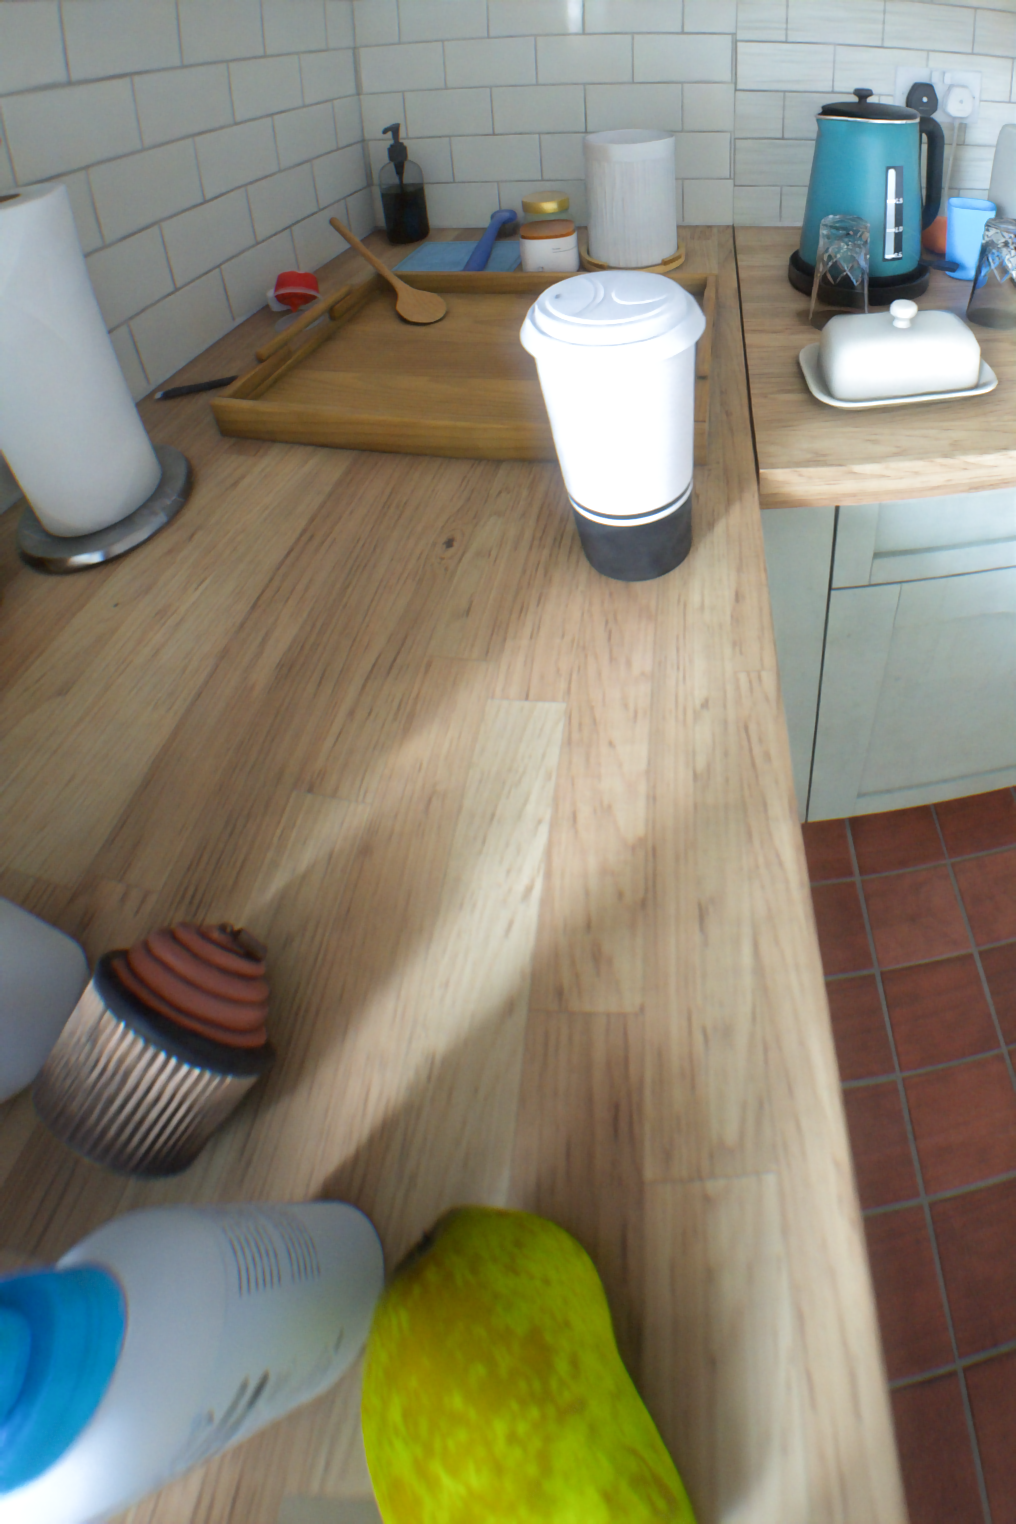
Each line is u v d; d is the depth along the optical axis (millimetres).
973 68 981
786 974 153
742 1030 133
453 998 127
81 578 241
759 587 345
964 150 1028
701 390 488
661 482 321
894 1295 249
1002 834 832
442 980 131
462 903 161
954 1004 570
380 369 519
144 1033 65
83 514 259
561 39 880
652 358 285
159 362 455
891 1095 456
